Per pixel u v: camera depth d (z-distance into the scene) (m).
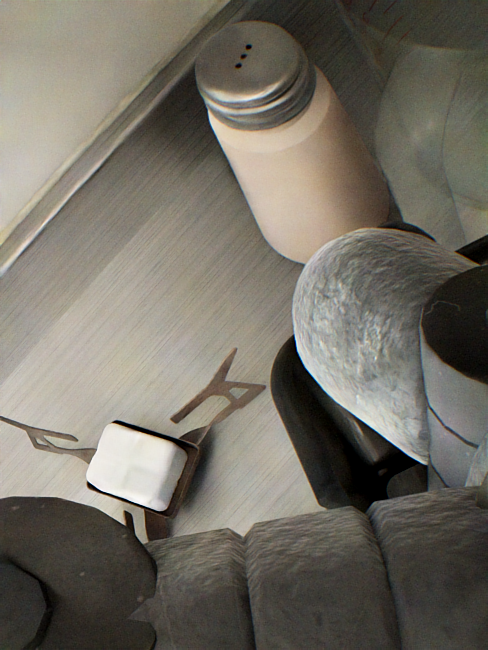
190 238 0.420
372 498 0.325
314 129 0.310
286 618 0.056
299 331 0.115
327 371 0.112
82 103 0.379
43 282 0.421
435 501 0.060
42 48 0.347
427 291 0.099
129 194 0.413
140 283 0.427
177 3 0.366
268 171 0.328
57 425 0.433
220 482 0.391
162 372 0.413
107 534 0.065
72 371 0.435
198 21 0.379
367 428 0.313
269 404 0.387
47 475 0.430
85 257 0.426
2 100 0.355
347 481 0.268
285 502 0.376
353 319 0.105
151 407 0.412
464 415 0.090
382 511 0.061
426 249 0.105
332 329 0.108
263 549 0.061
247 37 0.299
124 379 0.421
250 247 0.405
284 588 0.057
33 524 0.068
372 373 0.104
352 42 0.399
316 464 0.247
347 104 0.395
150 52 0.378
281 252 0.388
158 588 0.060
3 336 0.430
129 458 0.386
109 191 0.405
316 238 0.363
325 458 0.246
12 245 0.402
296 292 0.117
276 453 0.381
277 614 0.056
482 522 0.056
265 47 0.295
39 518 0.068
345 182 0.337
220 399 0.398
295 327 0.116
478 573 0.053
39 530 0.067
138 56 0.376
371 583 0.055
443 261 0.102
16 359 0.446
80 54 0.359
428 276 0.100
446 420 0.093
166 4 0.364
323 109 0.309
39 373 0.443
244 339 0.398
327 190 0.337
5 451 0.443
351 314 0.106
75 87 0.370
